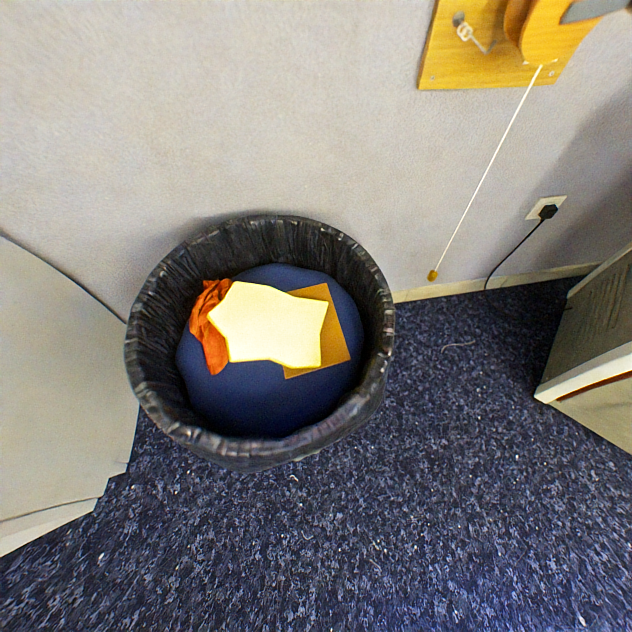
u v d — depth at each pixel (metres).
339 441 1.002
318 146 0.645
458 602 0.856
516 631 0.856
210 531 0.871
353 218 0.835
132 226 0.712
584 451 1.053
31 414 0.674
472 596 0.864
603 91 0.685
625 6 0.458
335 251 0.692
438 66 0.549
